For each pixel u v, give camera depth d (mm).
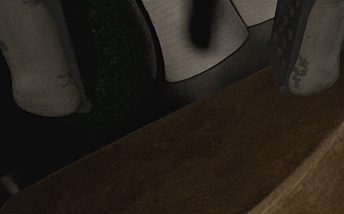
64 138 280
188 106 145
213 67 268
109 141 239
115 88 225
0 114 399
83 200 124
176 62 268
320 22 85
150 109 254
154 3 258
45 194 140
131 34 230
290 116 110
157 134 137
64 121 231
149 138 137
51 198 135
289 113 112
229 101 133
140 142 138
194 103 145
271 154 100
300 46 89
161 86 282
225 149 110
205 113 134
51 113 86
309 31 86
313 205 91
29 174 209
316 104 110
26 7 69
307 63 91
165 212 99
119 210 110
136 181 118
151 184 112
